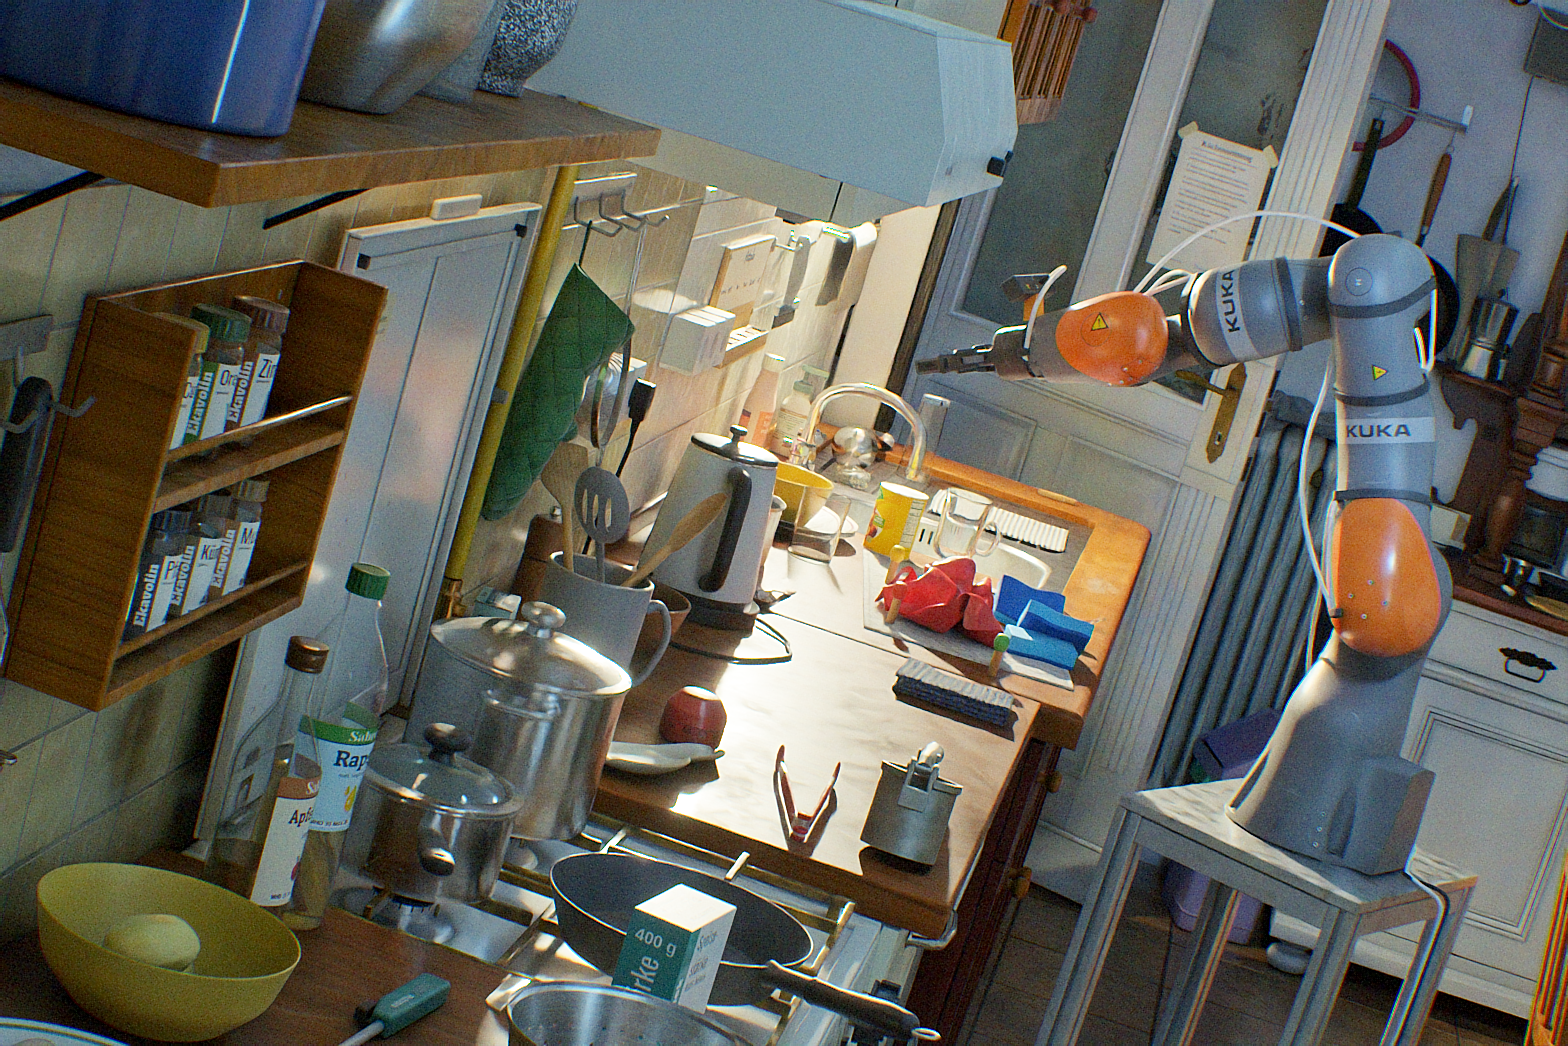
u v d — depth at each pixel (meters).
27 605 2.055
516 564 3.692
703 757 3.310
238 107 1.543
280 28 1.547
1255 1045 6.022
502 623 2.969
